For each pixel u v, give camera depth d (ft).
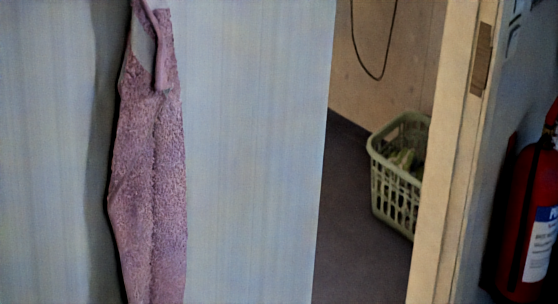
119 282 2.789
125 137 2.431
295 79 3.968
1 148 2.081
